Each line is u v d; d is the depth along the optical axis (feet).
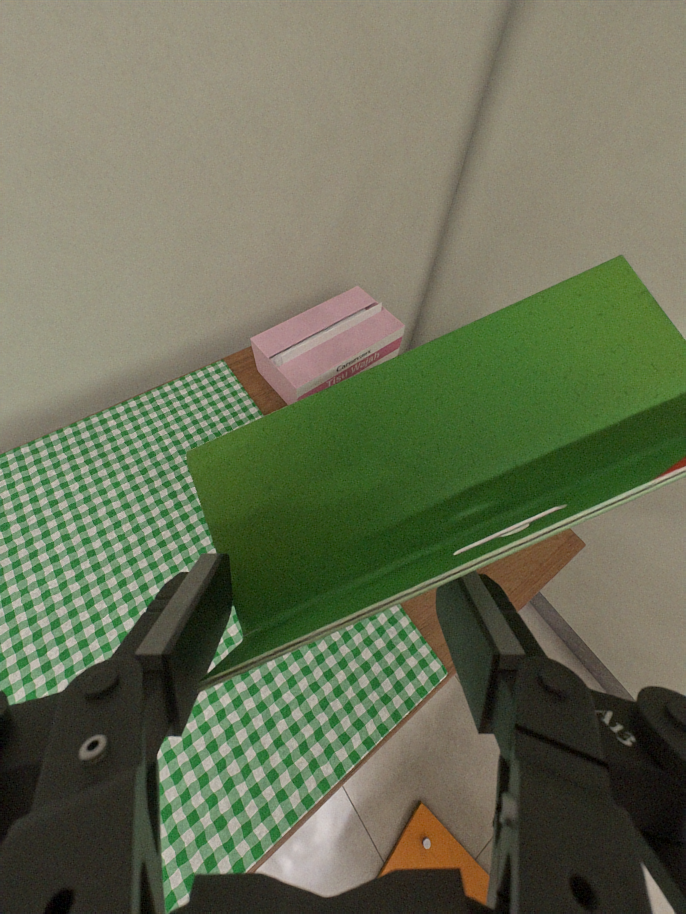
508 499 0.362
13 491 1.457
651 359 0.372
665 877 0.179
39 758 0.176
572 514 0.260
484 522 0.359
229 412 1.716
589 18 1.332
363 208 1.819
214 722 1.147
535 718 0.187
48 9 0.853
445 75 1.556
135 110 1.068
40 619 1.247
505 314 0.396
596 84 1.403
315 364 1.617
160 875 0.176
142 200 1.243
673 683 2.628
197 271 1.549
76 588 1.302
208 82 1.118
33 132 0.982
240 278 1.699
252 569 0.364
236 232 1.523
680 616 2.294
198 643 0.269
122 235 1.285
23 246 1.147
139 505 1.465
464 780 2.992
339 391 0.397
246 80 1.169
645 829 0.192
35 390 1.515
